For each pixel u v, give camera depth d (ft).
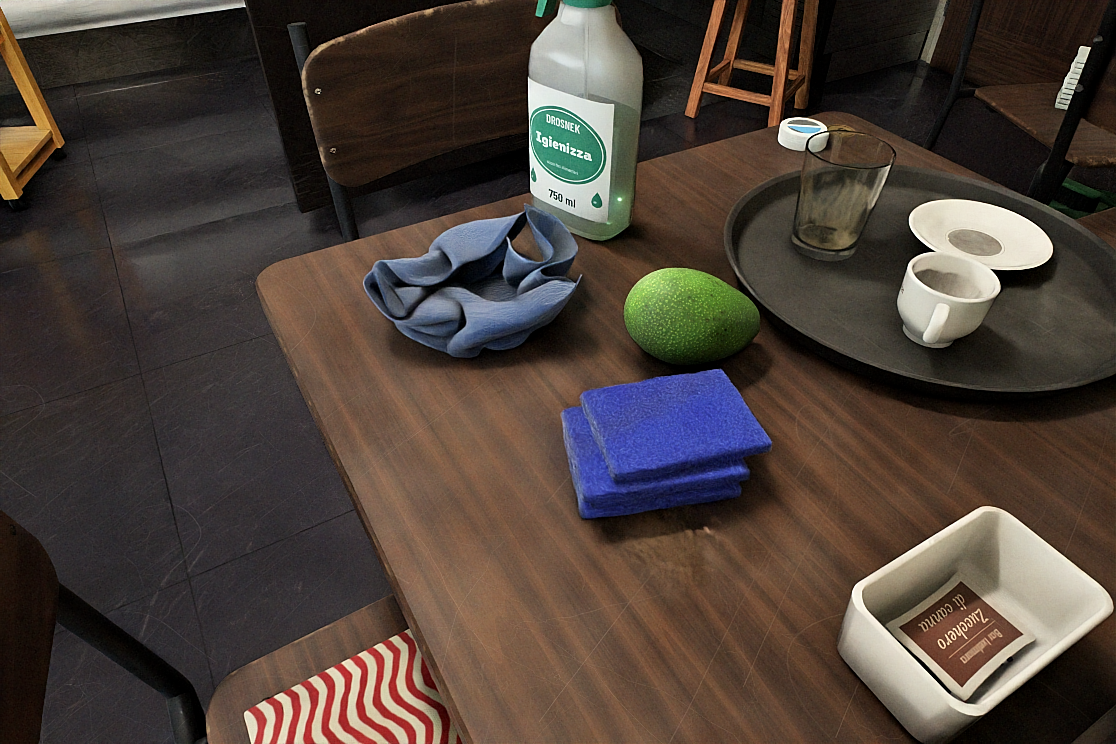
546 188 2.141
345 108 2.928
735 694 1.162
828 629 1.245
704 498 1.426
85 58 9.302
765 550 1.362
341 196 3.110
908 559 1.161
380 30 2.896
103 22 8.834
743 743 1.107
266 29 5.456
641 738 1.111
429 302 1.768
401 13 5.972
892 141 2.665
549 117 1.988
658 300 1.591
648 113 8.850
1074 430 1.596
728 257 1.965
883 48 9.785
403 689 2.133
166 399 5.141
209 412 5.050
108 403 5.107
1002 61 9.178
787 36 7.721
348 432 1.575
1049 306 1.906
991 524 1.248
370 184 6.678
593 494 1.336
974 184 2.295
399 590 1.298
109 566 4.141
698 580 1.314
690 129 8.521
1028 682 1.180
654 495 1.395
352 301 1.923
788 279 1.988
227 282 6.191
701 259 2.082
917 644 1.176
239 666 3.716
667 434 1.407
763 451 1.405
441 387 1.682
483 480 1.480
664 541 1.373
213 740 2.026
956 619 1.212
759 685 1.173
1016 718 1.137
